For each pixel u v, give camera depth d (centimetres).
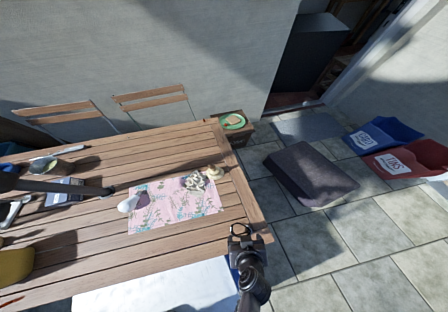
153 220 56.3
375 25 248.5
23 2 52.5
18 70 71.6
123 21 63.4
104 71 81.2
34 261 50.6
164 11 63.3
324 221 114.7
